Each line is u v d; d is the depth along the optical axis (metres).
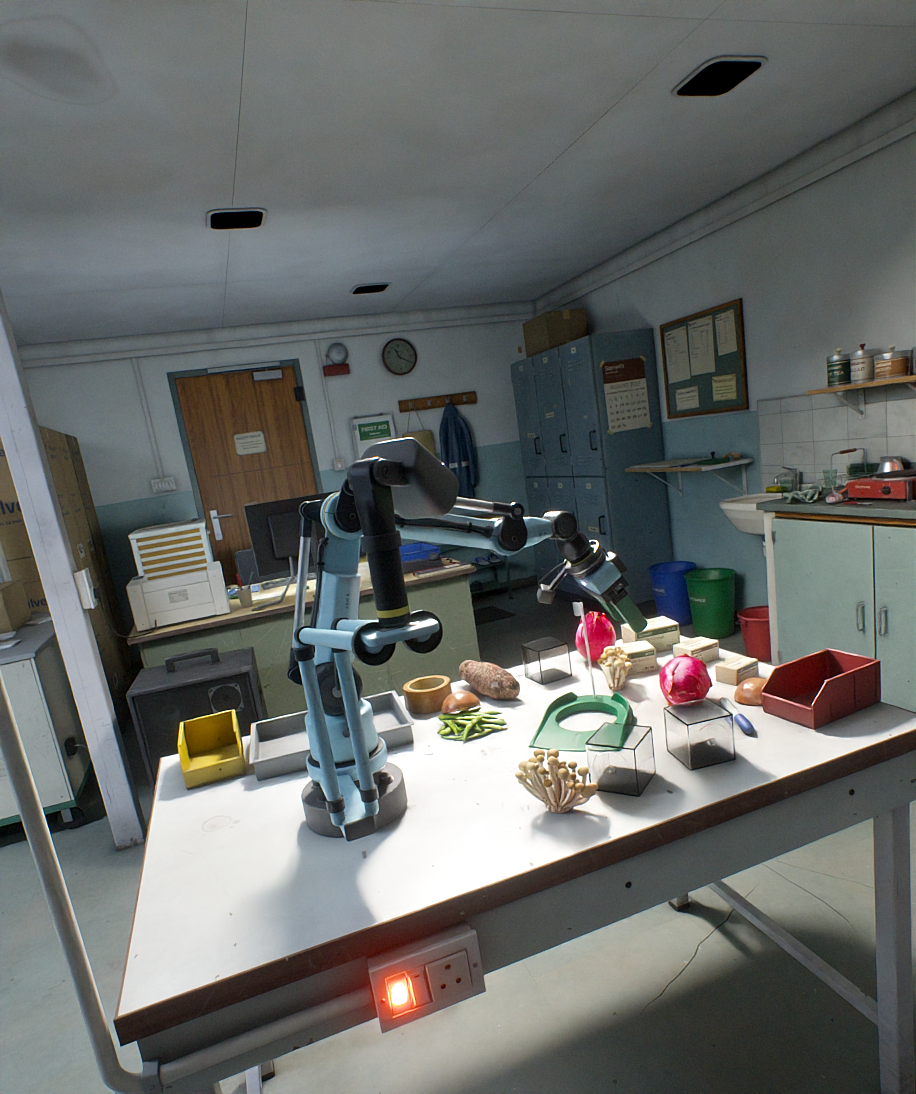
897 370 2.748
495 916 0.889
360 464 0.580
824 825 1.066
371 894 0.884
